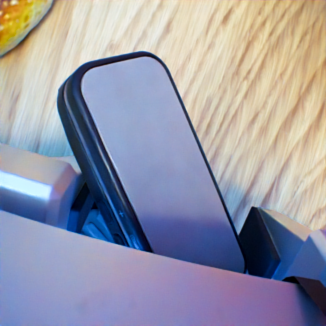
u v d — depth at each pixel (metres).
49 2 0.100
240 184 0.126
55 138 0.114
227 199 0.126
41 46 0.110
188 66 0.118
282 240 0.071
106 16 0.112
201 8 0.117
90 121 0.060
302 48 0.125
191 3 0.116
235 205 0.126
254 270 0.076
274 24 0.122
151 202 0.065
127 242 0.066
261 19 0.121
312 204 0.132
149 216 0.064
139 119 0.067
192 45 0.118
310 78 0.127
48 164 0.051
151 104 0.070
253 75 0.123
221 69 0.120
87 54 0.112
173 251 0.066
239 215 0.127
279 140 0.127
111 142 0.062
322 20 0.125
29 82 0.110
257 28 0.121
